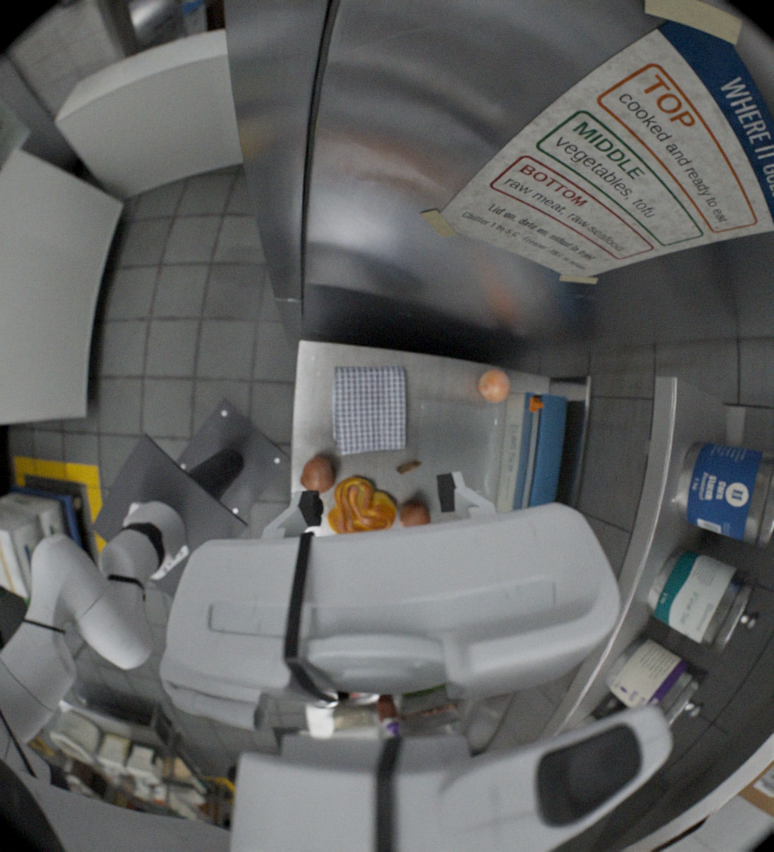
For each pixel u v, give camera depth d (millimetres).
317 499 183
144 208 1040
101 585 296
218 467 1040
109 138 529
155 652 1320
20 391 626
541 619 86
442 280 406
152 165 859
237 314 1313
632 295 315
